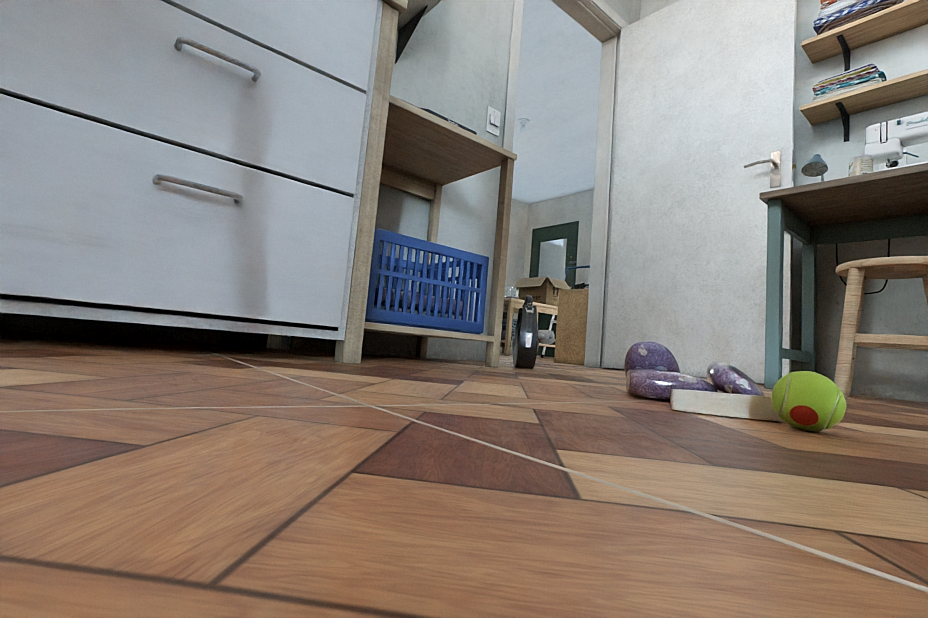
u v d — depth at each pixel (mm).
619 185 2722
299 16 939
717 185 2308
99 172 728
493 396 599
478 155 1555
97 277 723
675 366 806
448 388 654
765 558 154
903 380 1843
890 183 1537
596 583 127
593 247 2855
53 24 700
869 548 173
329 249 968
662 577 134
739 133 2263
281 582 113
